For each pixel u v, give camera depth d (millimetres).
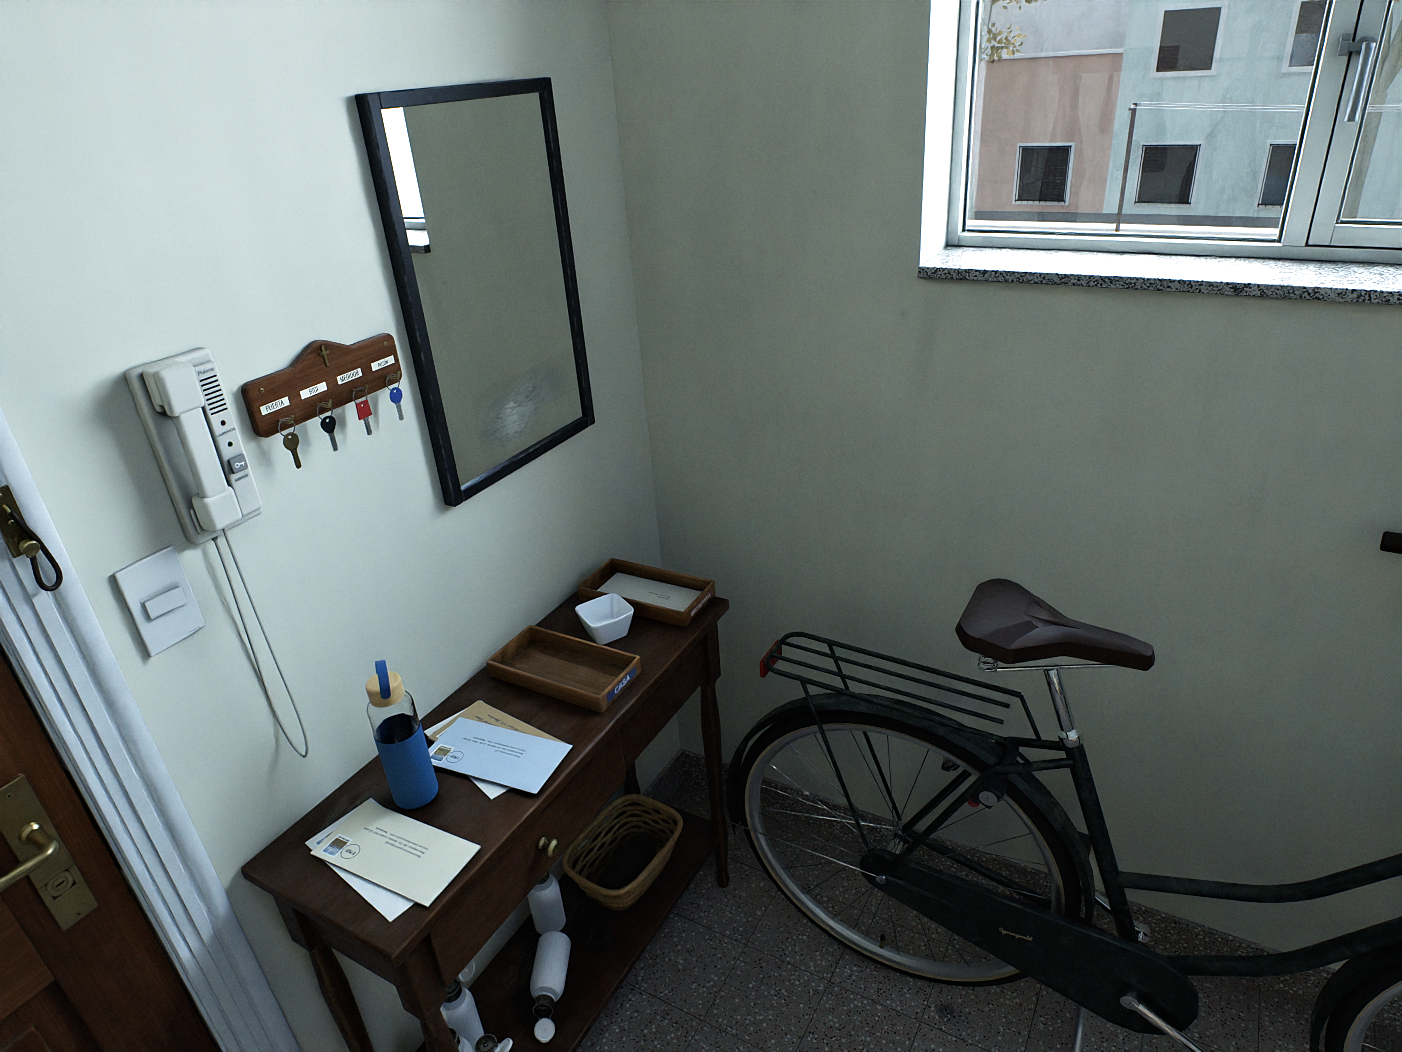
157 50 955
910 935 1965
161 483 1049
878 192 1497
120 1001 1119
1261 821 1653
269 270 1120
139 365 1002
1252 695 1556
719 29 1507
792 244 1615
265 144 1084
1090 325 1422
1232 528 1450
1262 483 1397
